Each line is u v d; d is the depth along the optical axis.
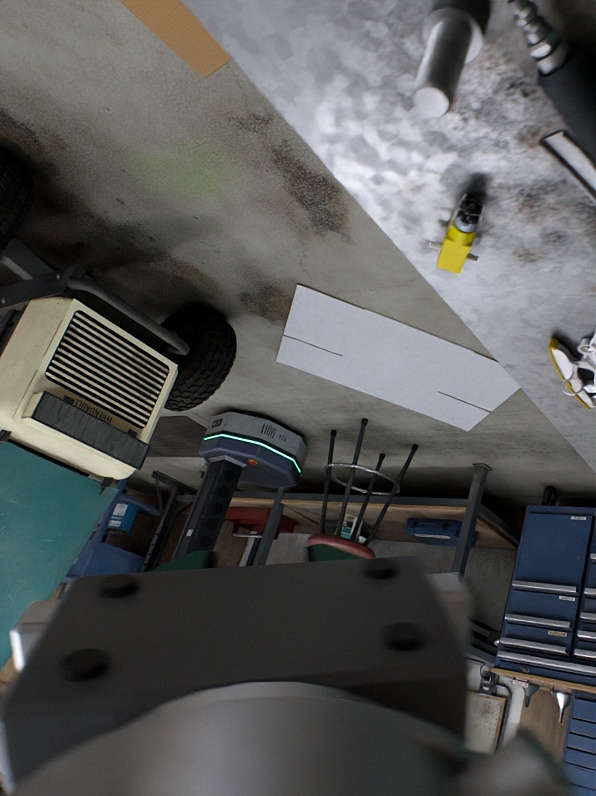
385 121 0.435
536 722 3.479
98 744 0.072
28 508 1.921
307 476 4.429
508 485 3.697
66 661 0.096
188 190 2.013
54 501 1.967
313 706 0.076
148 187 2.044
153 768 0.066
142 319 2.024
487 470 3.518
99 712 0.091
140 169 1.976
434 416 3.072
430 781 0.073
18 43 1.648
